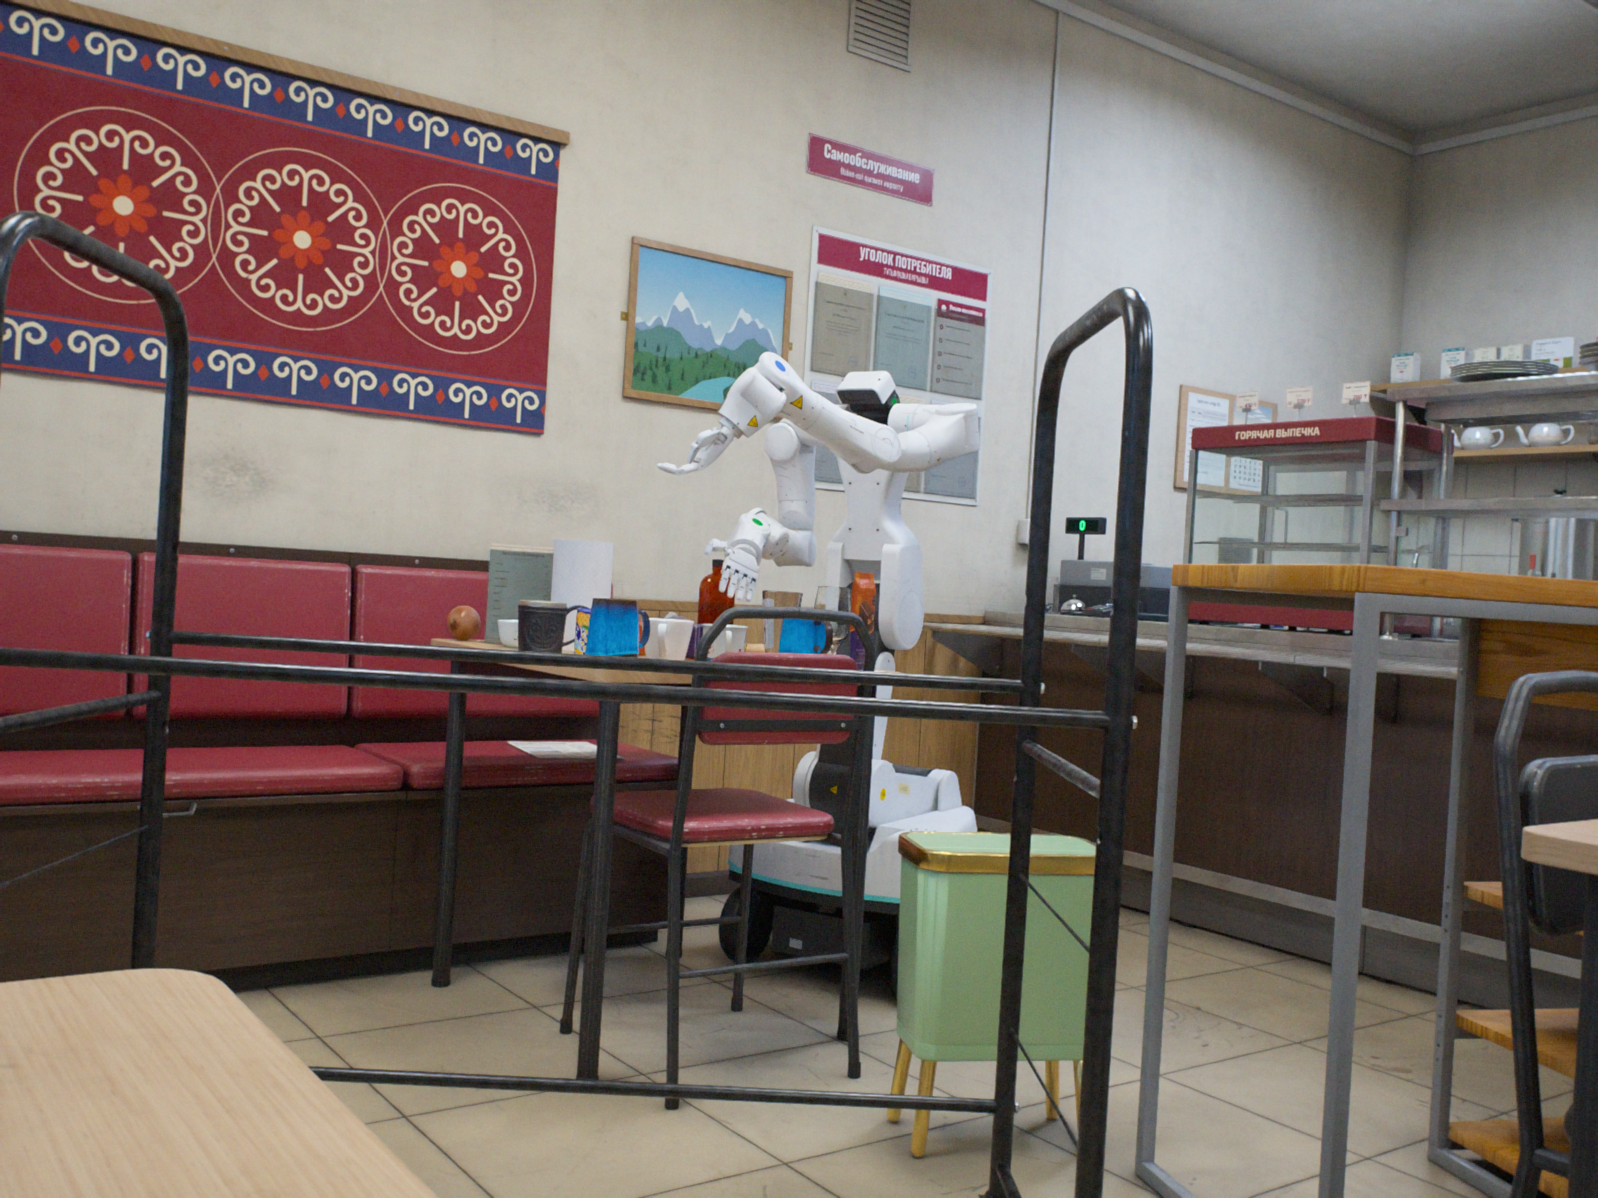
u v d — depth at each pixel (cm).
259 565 328.4
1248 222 548.0
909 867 238.5
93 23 309.4
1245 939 399.0
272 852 296.8
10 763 278.2
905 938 239.8
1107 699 149.8
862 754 269.6
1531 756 326.2
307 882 301.3
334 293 342.7
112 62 312.5
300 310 338.2
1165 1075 279.2
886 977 337.5
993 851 233.4
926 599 458.5
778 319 419.5
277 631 330.1
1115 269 505.0
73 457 311.4
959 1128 245.0
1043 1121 250.7
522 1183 212.7
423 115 354.1
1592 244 549.7
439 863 309.0
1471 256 588.6
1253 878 384.5
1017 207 475.7
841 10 429.6
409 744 343.3
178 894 286.2
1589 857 113.4
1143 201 512.3
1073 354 494.1
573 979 281.7
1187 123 524.8
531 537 376.2
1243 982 352.7
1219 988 345.7
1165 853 228.1
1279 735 380.1
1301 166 566.3
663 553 400.2
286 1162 39.1
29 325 304.7
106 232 313.0
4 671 296.8
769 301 417.4
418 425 357.0
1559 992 325.8
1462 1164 235.8
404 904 314.1
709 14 402.4
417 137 353.4
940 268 456.0
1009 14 470.2
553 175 375.4
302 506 340.9
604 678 248.1
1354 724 182.3
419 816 315.3
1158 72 514.4
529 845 331.3
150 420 320.3
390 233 350.3
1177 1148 242.0
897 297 445.4
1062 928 234.5
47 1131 40.2
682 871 343.3
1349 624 365.7
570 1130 233.9
